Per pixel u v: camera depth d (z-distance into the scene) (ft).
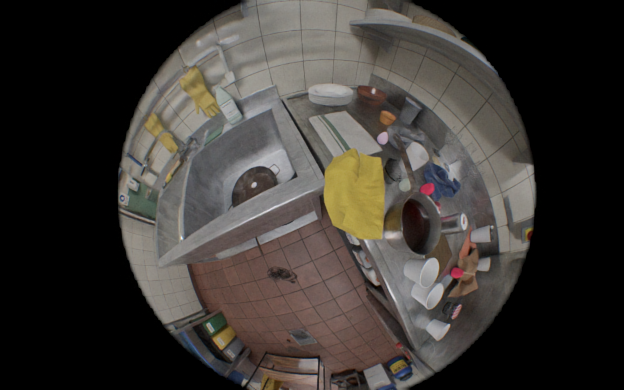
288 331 2.105
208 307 1.723
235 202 1.908
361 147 1.238
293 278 3.028
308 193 0.965
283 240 3.480
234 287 2.594
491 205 0.535
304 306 2.646
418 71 0.831
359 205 0.967
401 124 1.552
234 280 2.715
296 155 1.104
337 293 2.882
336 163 1.019
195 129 1.022
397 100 1.663
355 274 3.137
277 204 0.899
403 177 1.134
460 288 0.501
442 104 0.893
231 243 1.485
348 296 2.834
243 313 2.158
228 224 0.808
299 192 0.942
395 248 0.816
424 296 0.491
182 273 1.596
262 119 1.592
